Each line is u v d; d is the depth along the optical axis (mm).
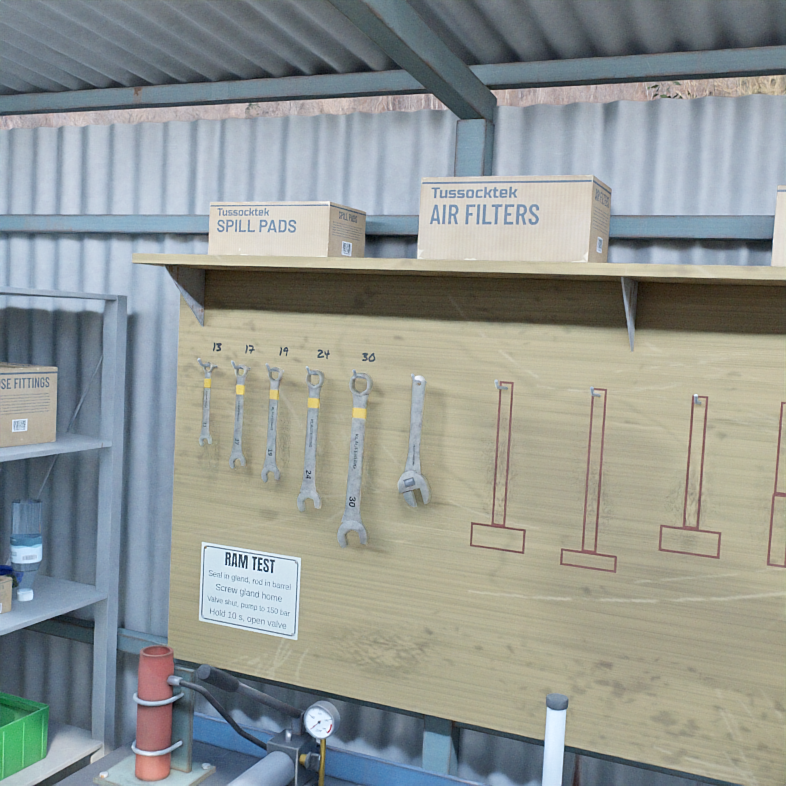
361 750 2021
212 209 1838
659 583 1676
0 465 2414
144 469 2230
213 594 2051
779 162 1660
